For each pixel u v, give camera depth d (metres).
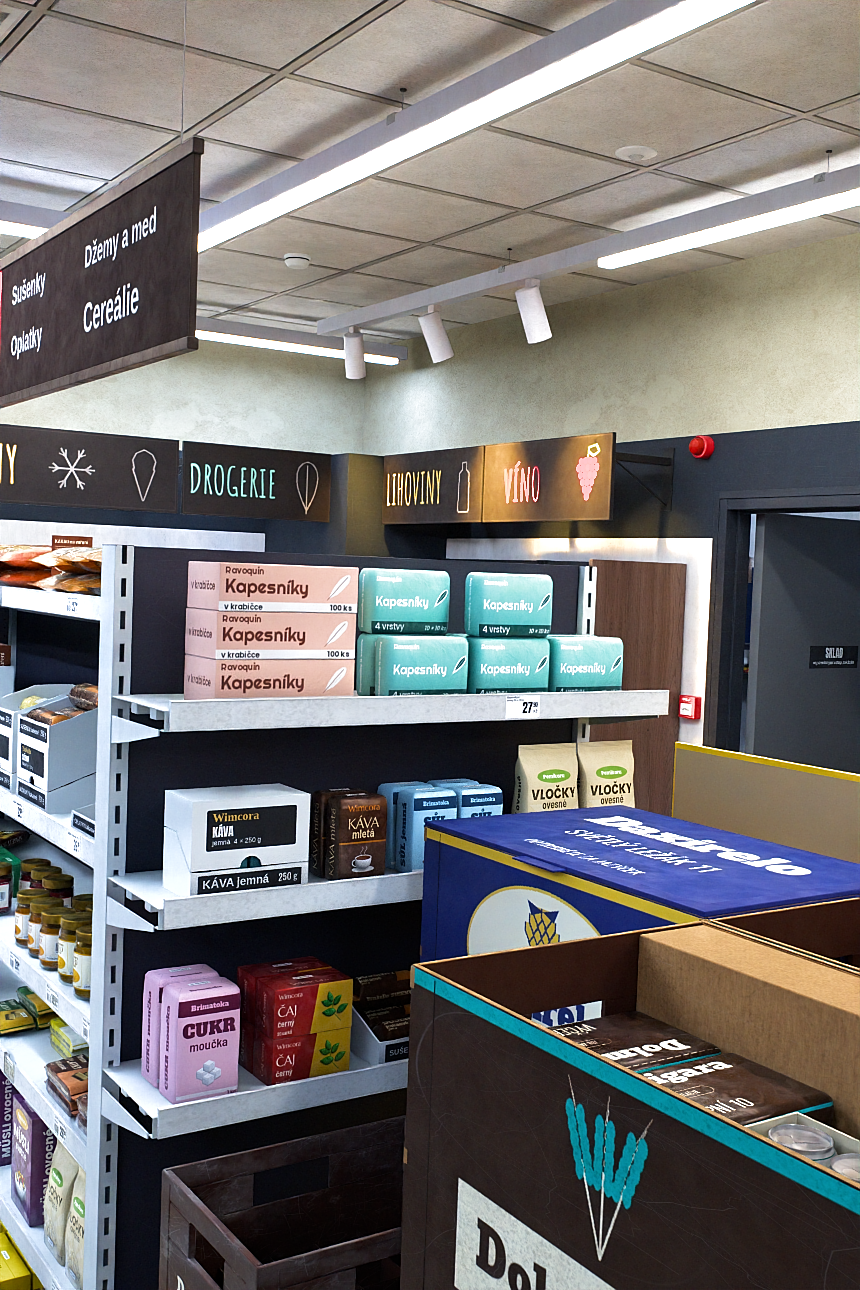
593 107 3.451
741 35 2.963
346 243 4.991
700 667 5.183
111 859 2.057
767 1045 1.313
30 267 2.521
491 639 2.187
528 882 1.822
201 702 1.885
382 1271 1.956
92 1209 2.102
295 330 6.863
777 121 3.511
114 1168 2.092
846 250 4.603
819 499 4.689
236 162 4.039
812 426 4.724
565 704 2.243
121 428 6.629
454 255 5.114
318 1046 2.051
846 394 4.600
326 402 7.241
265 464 6.256
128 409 6.643
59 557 2.744
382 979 2.236
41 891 2.724
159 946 2.126
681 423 5.278
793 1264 0.908
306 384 7.169
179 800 1.956
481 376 6.429
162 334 1.964
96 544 6.597
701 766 2.182
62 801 2.551
